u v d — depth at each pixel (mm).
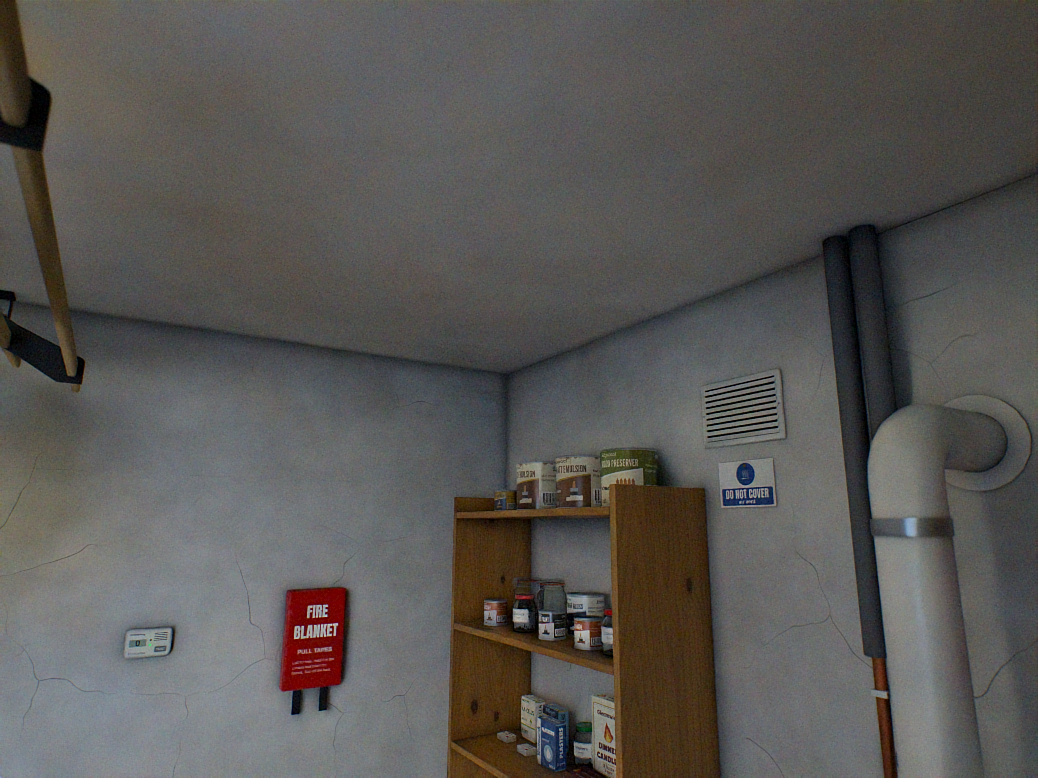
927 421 992
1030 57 840
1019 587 1068
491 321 1923
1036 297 1098
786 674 1405
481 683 2104
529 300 1744
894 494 961
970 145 1033
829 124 981
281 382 2109
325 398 2180
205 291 1685
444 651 2245
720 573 1588
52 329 1801
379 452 2246
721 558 1591
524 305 1784
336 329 2006
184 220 1295
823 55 838
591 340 2115
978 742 887
